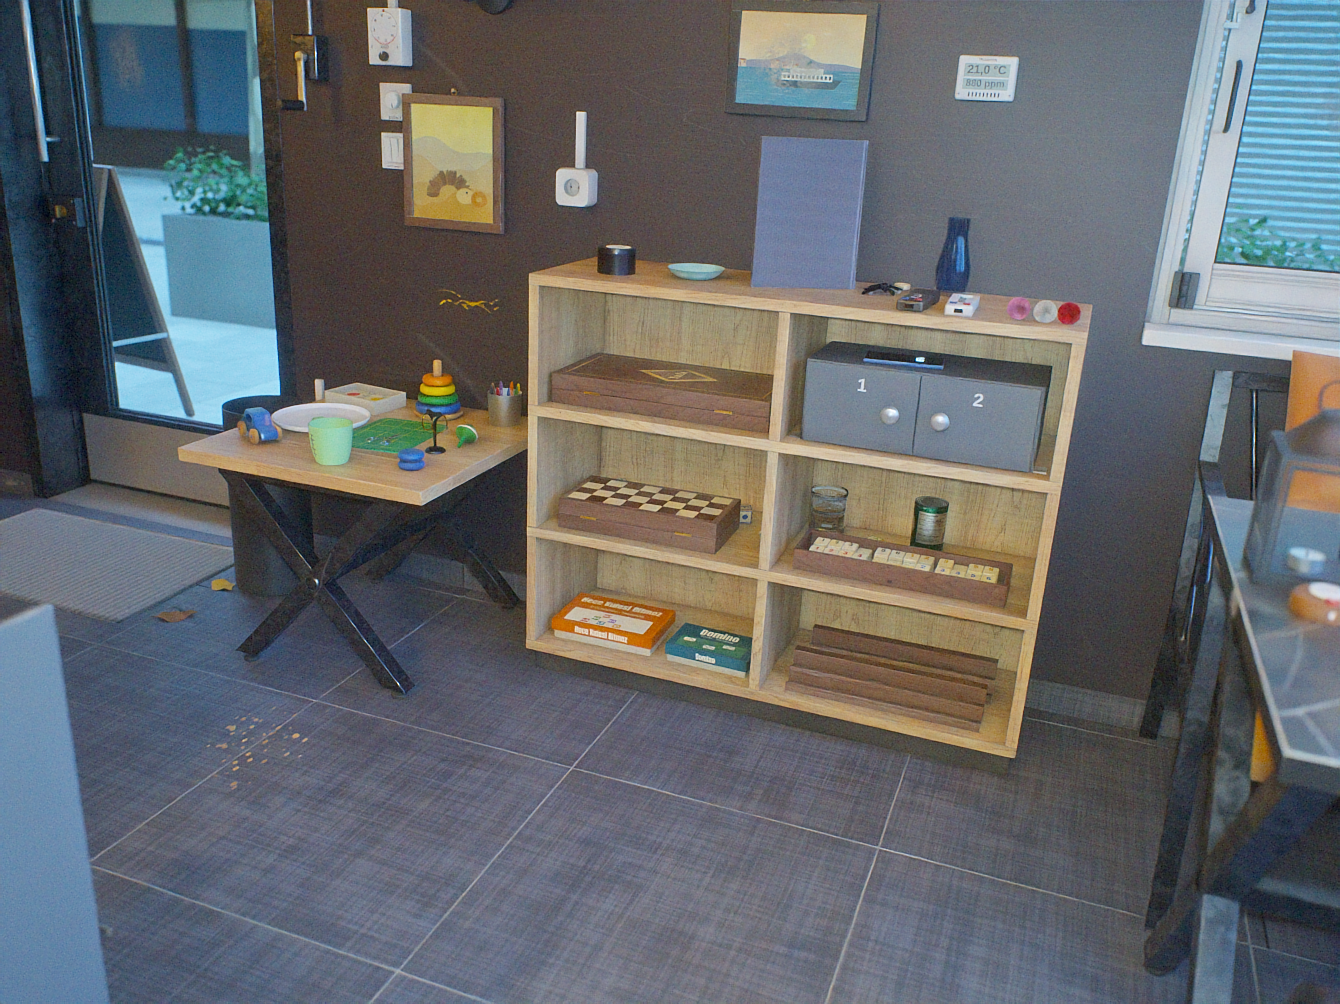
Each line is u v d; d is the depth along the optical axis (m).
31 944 1.187
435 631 2.754
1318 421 1.284
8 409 3.435
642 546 2.384
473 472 2.390
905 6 2.212
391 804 2.078
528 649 2.687
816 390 2.169
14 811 1.140
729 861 1.966
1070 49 2.131
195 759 2.186
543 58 2.507
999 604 2.170
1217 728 1.471
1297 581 1.300
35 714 1.145
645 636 2.491
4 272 3.272
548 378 2.399
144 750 2.207
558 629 2.561
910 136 2.278
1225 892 1.360
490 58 2.551
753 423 2.251
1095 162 2.171
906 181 2.306
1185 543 2.223
